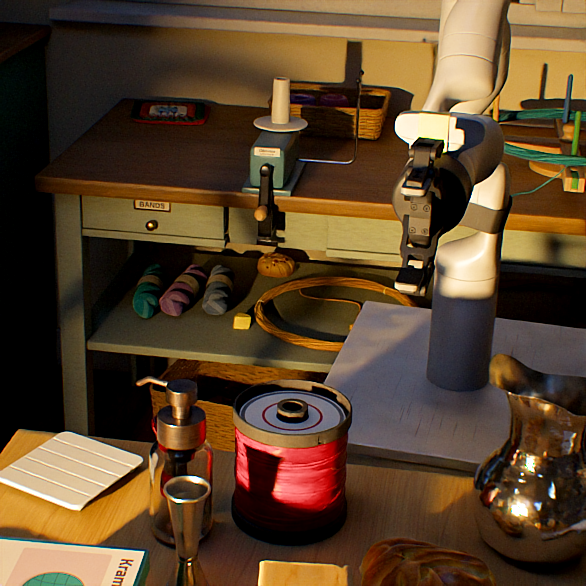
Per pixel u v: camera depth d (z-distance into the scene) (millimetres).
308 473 1330
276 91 2566
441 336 1804
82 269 2661
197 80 3122
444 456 1651
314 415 1371
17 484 1425
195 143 2811
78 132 3224
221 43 3078
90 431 2828
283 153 2461
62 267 2665
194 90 3133
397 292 3000
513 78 2999
